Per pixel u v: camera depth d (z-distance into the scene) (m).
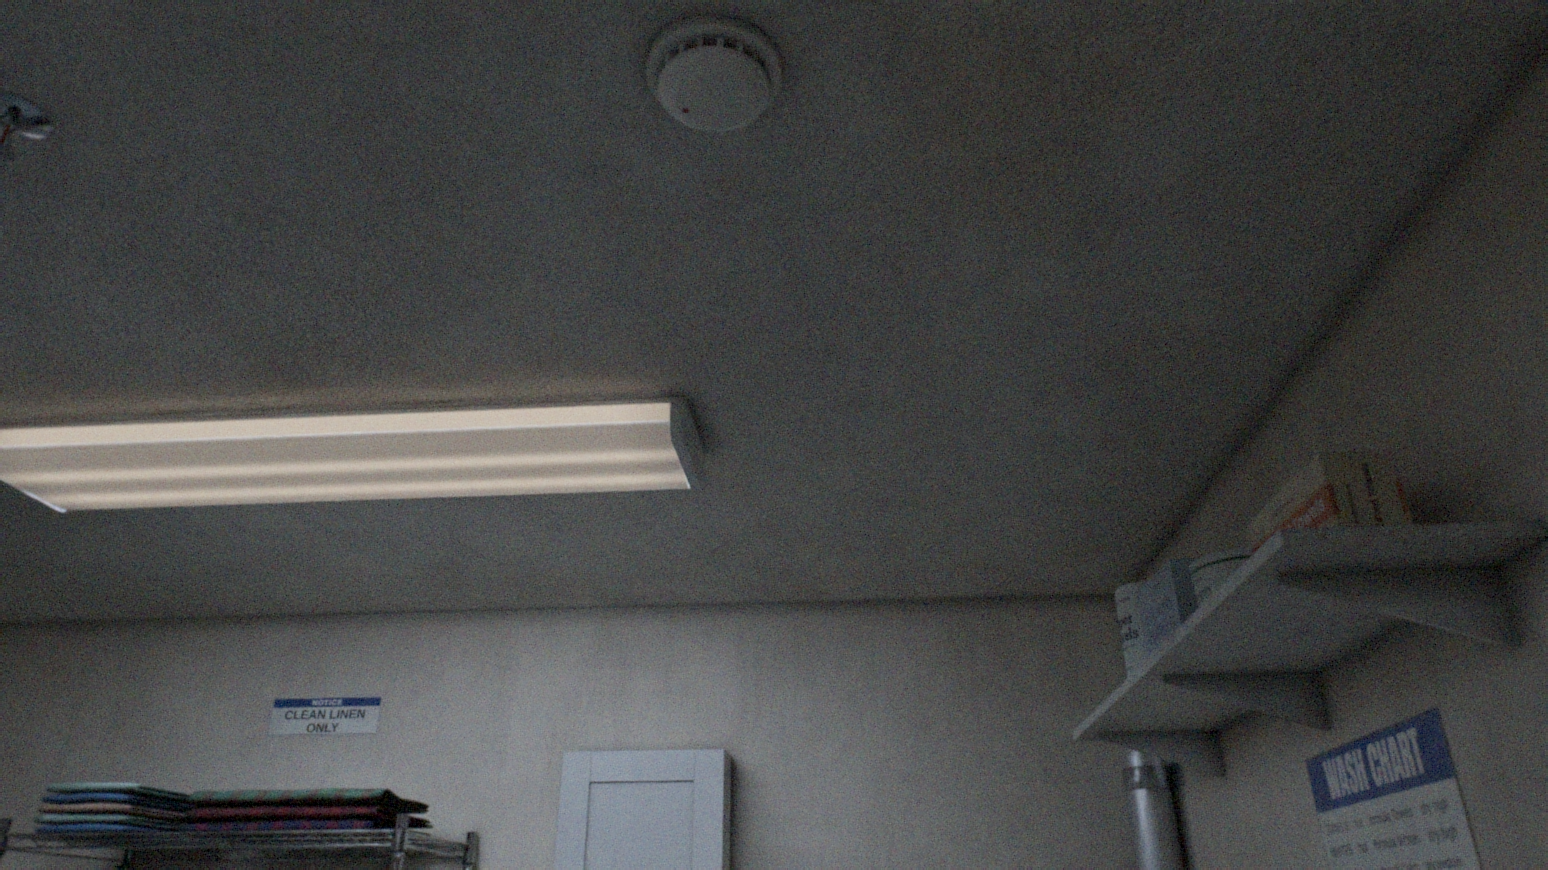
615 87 1.065
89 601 2.698
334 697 2.718
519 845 2.521
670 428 1.641
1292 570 1.134
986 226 1.275
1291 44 1.015
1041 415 1.741
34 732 2.746
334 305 1.432
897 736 2.558
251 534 2.249
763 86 1.017
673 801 2.413
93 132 1.123
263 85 1.061
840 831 2.474
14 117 1.088
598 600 2.699
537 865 2.498
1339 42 1.013
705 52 0.980
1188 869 2.242
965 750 2.531
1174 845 2.231
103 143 1.138
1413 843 1.317
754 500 2.079
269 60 1.031
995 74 1.050
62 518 2.161
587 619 2.754
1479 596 1.116
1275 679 1.577
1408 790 1.324
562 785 2.442
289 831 2.143
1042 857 2.413
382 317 1.460
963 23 0.991
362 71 1.044
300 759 2.656
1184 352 1.553
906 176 1.191
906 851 2.443
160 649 2.818
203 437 1.701
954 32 1.001
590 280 1.379
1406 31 1.001
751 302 1.427
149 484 1.806
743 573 2.500
